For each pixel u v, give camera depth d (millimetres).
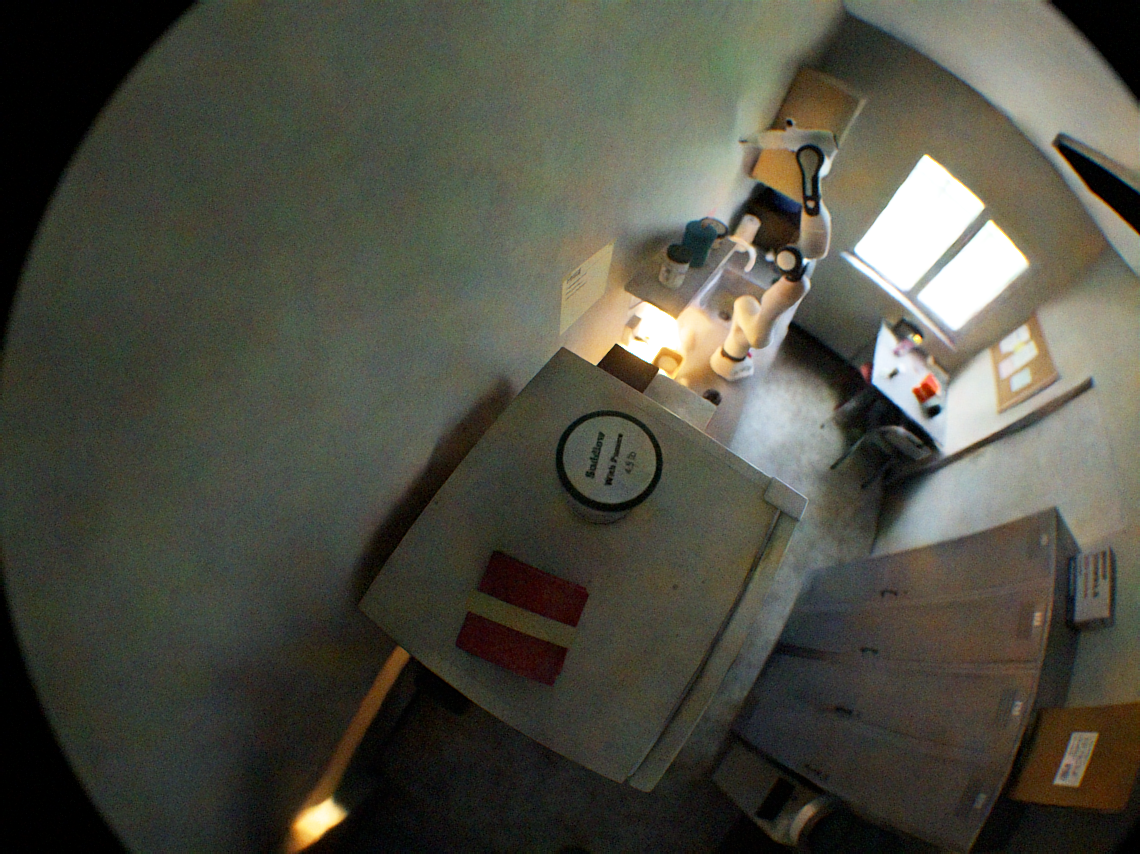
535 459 718
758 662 2153
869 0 415
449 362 585
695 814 1723
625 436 587
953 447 2047
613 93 426
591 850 1547
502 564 573
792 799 1254
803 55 880
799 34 684
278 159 146
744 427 2735
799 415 2868
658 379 1159
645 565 680
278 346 267
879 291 2353
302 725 603
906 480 2505
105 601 98
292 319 267
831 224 2168
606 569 667
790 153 1376
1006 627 756
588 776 1760
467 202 385
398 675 1236
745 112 924
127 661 117
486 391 769
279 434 322
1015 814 338
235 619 328
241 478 287
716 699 2037
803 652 1854
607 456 571
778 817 1255
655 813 1705
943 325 2174
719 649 648
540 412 753
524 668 522
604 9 252
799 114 1164
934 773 651
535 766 1738
